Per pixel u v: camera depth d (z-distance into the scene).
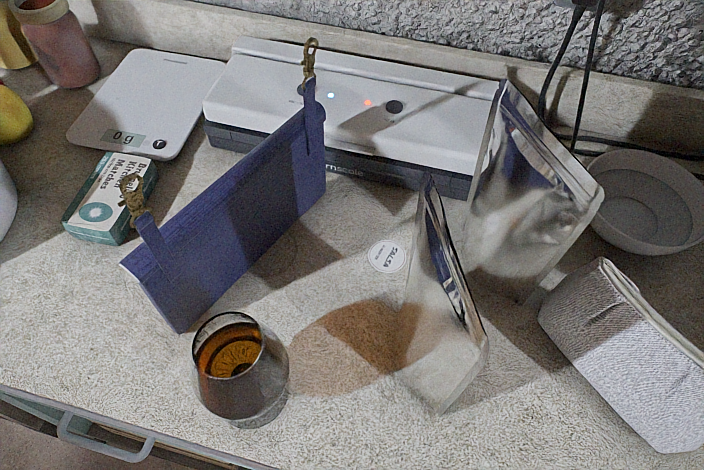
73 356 0.531
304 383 0.518
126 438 1.176
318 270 0.595
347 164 0.651
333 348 0.540
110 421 0.508
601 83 0.667
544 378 0.524
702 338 0.552
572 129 0.738
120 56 0.820
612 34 0.652
